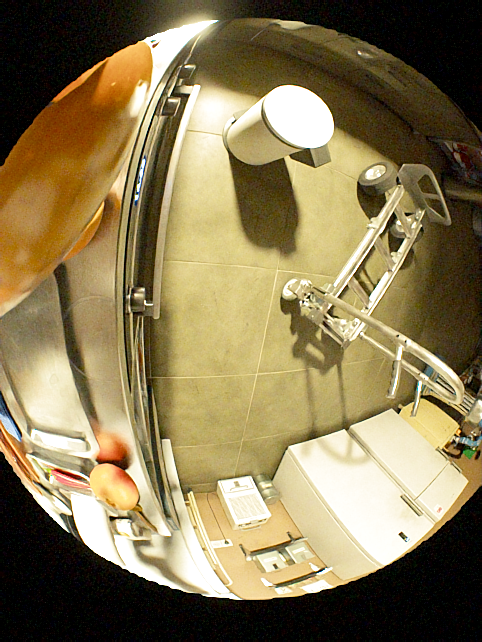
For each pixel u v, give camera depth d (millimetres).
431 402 2422
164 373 1213
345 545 865
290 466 1685
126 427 255
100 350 214
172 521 551
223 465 1663
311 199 1161
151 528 366
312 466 1541
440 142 1212
